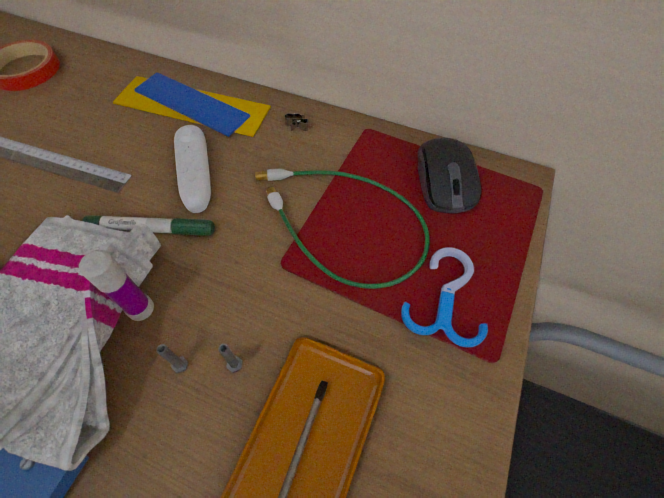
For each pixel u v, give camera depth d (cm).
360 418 33.6
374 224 44.1
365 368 35.5
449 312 37.7
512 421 33.8
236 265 41.8
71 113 54.4
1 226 44.4
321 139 51.7
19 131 52.5
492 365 36.3
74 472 31.0
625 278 59.5
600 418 73.1
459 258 41.3
